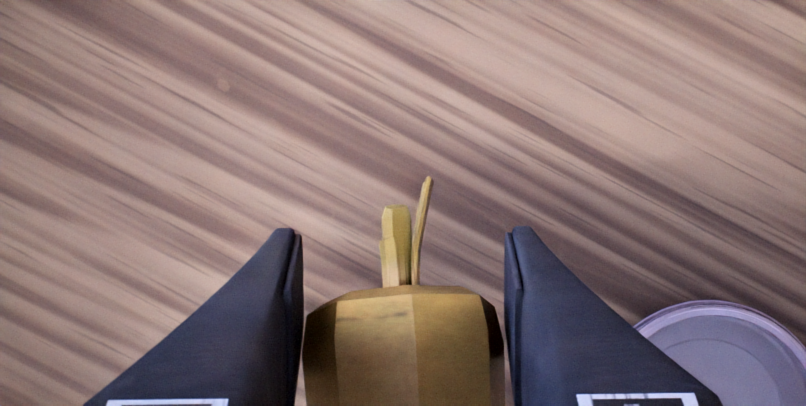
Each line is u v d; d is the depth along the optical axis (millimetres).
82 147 637
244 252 633
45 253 633
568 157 635
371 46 639
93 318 631
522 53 639
